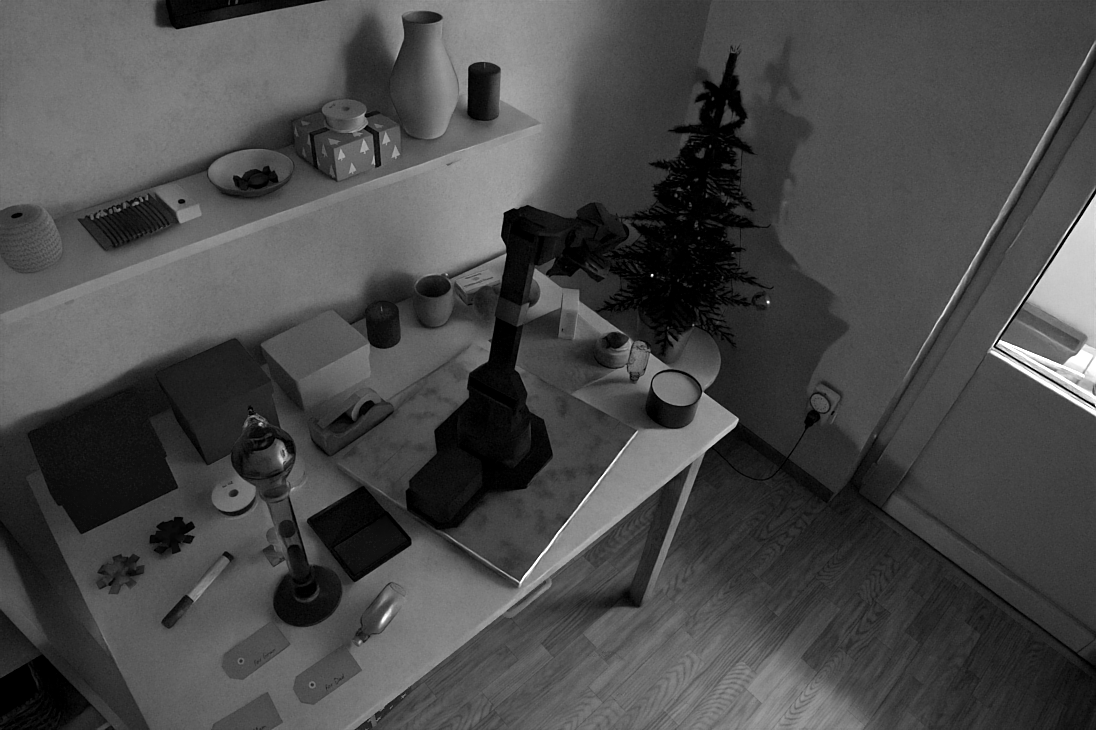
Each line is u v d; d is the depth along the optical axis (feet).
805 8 5.358
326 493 3.999
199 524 3.774
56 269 3.046
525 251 3.458
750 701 5.792
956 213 5.191
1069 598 6.216
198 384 3.944
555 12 4.804
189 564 3.602
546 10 4.739
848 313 6.244
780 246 6.472
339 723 3.131
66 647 3.719
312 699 3.187
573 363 4.947
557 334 5.146
